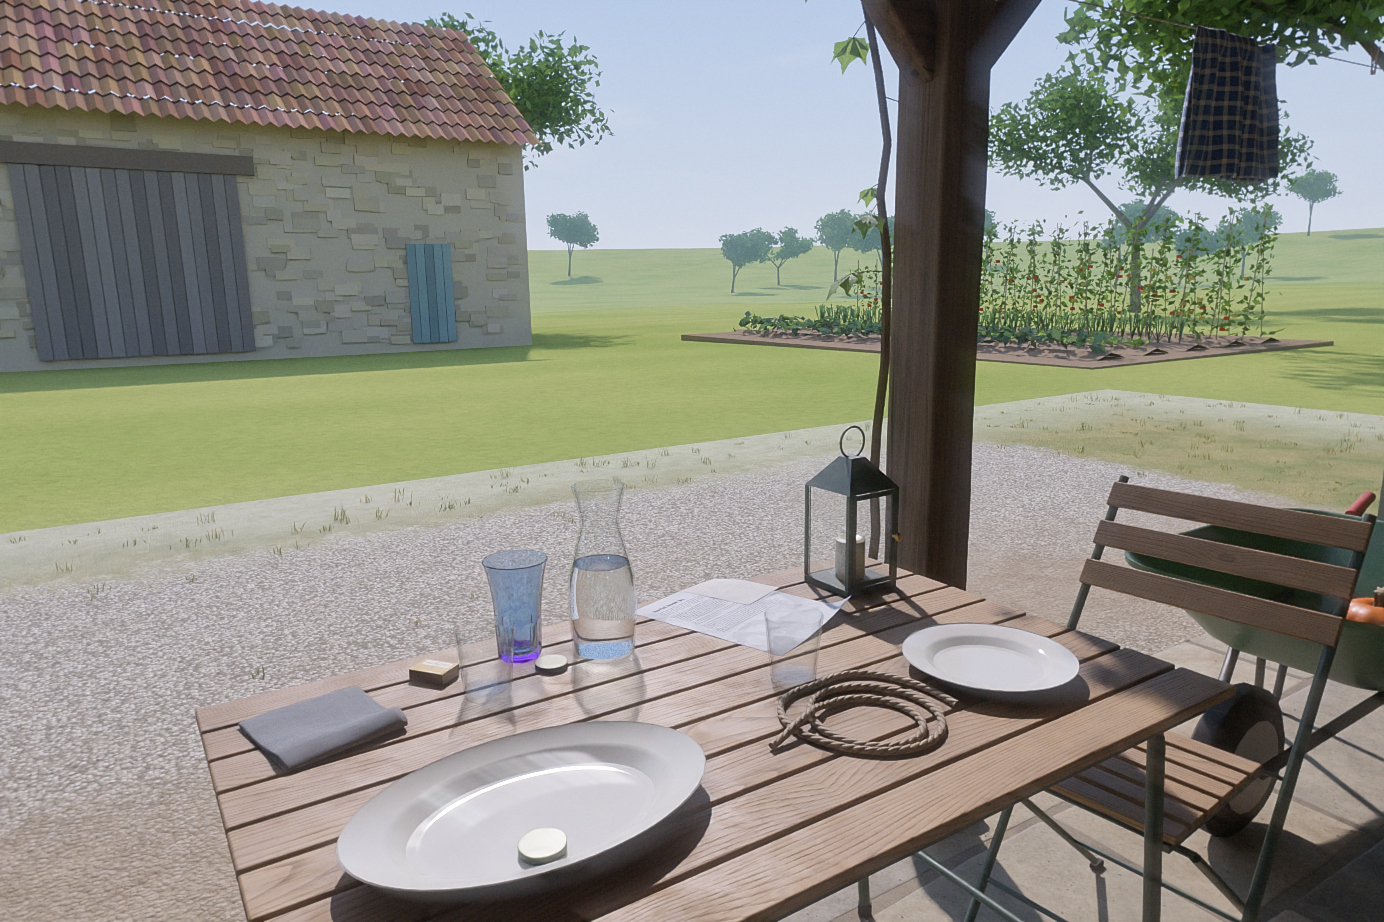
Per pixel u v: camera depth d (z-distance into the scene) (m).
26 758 2.461
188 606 3.577
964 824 0.888
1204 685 1.154
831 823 0.873
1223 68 2.222
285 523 4.779
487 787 0.933
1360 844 2.016
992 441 6.803
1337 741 2.444
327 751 1.004
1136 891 1.862
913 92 1.837
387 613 3.459
